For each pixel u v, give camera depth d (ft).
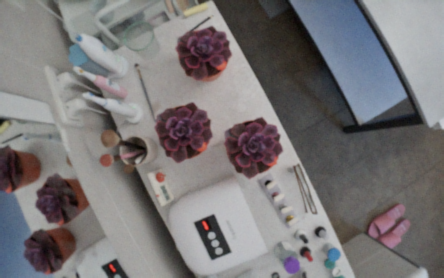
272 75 4.830
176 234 1.973
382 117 4.801
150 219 2.369
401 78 2.589
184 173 2.269
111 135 1.706
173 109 1.956
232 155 1.956
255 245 1.945
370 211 4.721
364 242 4.327
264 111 2.294
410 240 4.690
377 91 4.063
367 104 4.052
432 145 4.778
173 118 1.891
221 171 2.271
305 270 2.140
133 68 2.310
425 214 4.714
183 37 1.977
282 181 2.268
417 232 4.697
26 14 1.695
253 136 1.899
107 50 1.955
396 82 4.071
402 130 4.791
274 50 4.852
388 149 4.773
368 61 4.085
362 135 4.785
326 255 2.186
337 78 4.070
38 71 1.619
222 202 1.966
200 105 2.295
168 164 2.272
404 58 2.465
